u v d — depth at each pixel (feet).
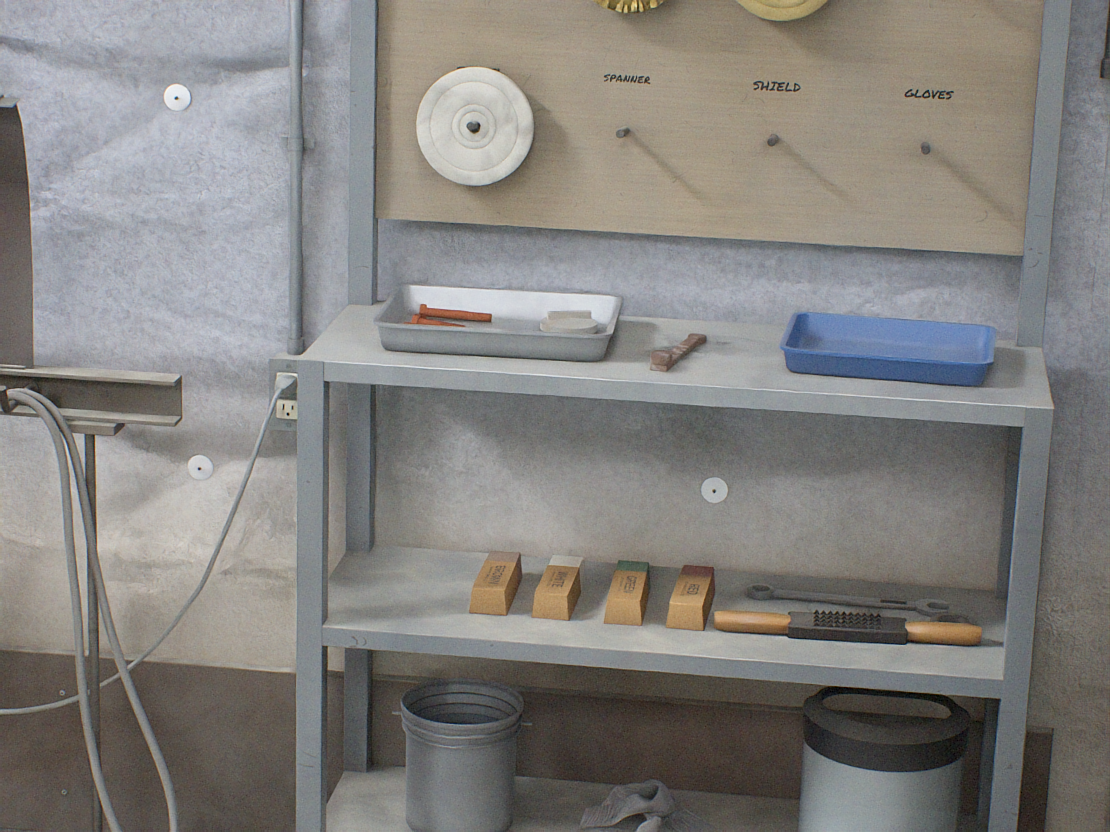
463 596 11.472
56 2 11.713
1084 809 12.088
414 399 11.979
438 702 11.909
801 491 11.880
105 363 12.146
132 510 12.371
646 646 10.948
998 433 11.673
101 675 12.509
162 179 11.886
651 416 11.865
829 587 11.736
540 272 11.741
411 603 11.365
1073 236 11.383
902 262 11.508
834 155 11.267
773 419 11.789
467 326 11.328
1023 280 11.255
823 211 11.341
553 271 11.732
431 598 11.434
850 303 11.584
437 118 11.343
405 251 11.801
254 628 12.407
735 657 10.856
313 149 11.743
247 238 11.893
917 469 11.757
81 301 12.078
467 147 11.351
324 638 11.074
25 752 12.678
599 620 11.233
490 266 11.773
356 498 11.947
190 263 11.955
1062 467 11.654
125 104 11.845
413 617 11.197
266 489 12.228
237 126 11.801
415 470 12.074
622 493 11.991
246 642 12.428
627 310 11.734
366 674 12.181
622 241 11.655
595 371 10.698
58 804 12.732
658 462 11.984
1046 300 11.269
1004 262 11.455
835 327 11.301
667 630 11.140
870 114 11.198
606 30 11.253
